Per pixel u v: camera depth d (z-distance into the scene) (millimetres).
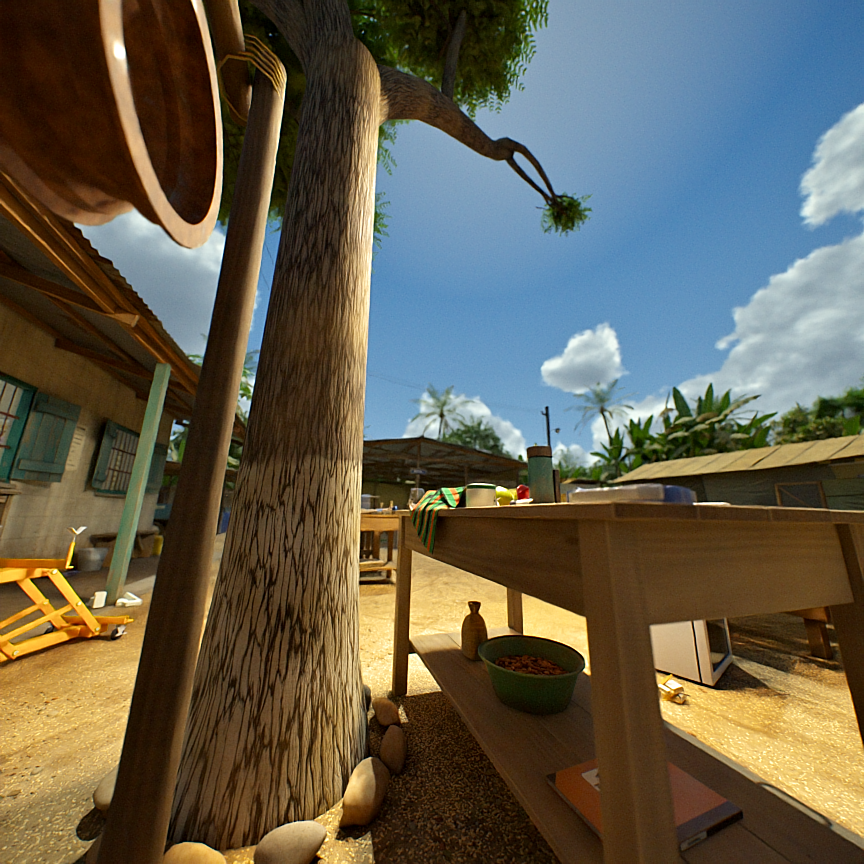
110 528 5144
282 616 975
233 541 1056
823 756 1142
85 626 2023
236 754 860
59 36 354
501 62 4086
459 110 2765
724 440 20222
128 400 5290
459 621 2540
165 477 18720
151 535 5816
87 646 1952
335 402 1191
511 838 831
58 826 841
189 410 5684
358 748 1039
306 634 989
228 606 989
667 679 1523
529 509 625
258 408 1156
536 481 975
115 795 535
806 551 631
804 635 2364
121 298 2397
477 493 1062
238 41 825
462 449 10924
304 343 1182
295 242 1281
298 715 927
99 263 2119
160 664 572
